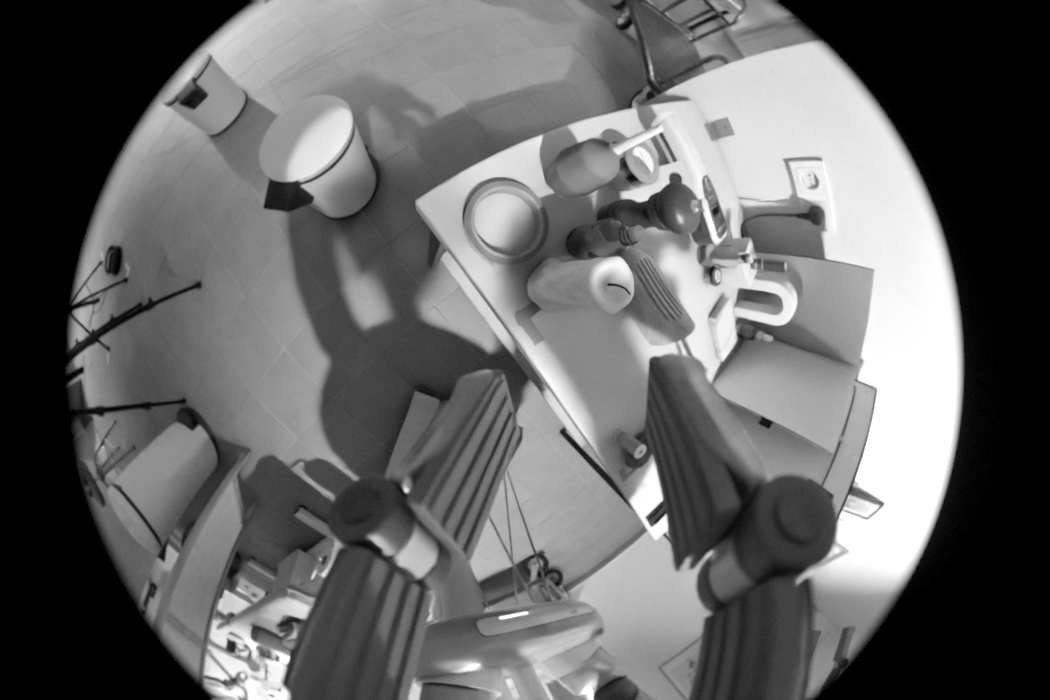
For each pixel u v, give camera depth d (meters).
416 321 0.950
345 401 0.933
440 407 0.952
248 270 0.624
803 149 0.151
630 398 0.387
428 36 0.484
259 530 0.891
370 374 0.942
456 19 0.460
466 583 0.619
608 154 0.163
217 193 0.428
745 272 0.321
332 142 0.343
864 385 0.218
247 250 0.597
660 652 1.108
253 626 0.320
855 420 0.211
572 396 0.343
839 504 0.162
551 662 0.304
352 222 0.745
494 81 0.690
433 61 0.567
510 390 1.179
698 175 0.242
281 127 0.264
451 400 0.062
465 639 0.254
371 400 0.973
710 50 0.780
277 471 0.878
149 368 0.414
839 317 0.229
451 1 0.374
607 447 0.404
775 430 0.364
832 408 0.236
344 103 0.311
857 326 0.191
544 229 0.248
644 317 0.311
